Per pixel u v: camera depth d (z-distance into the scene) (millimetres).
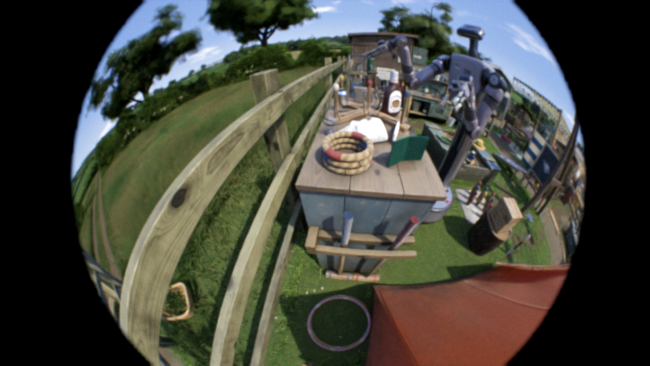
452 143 975
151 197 1189
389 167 457
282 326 730
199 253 1036
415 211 446
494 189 1476
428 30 6521
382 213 473
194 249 1042
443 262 983
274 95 542
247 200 1544
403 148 435
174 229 180
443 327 312
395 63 4399
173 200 183
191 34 4061
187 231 212
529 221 936
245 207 1478
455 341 199
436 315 416
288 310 817
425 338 283
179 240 188
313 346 629
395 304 607
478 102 571
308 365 482
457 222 1235
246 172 1844
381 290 801
